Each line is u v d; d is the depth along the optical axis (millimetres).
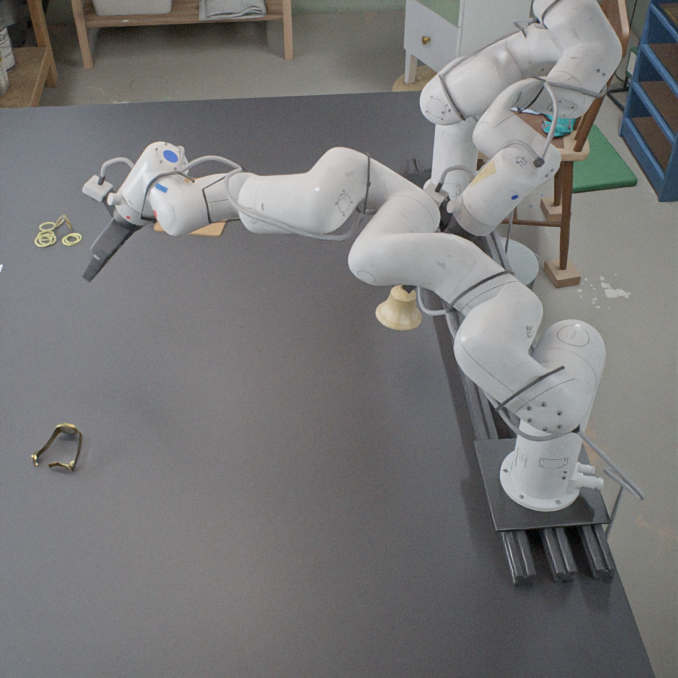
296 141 2298
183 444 1583
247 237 2010
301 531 1453
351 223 2048
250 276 1913
